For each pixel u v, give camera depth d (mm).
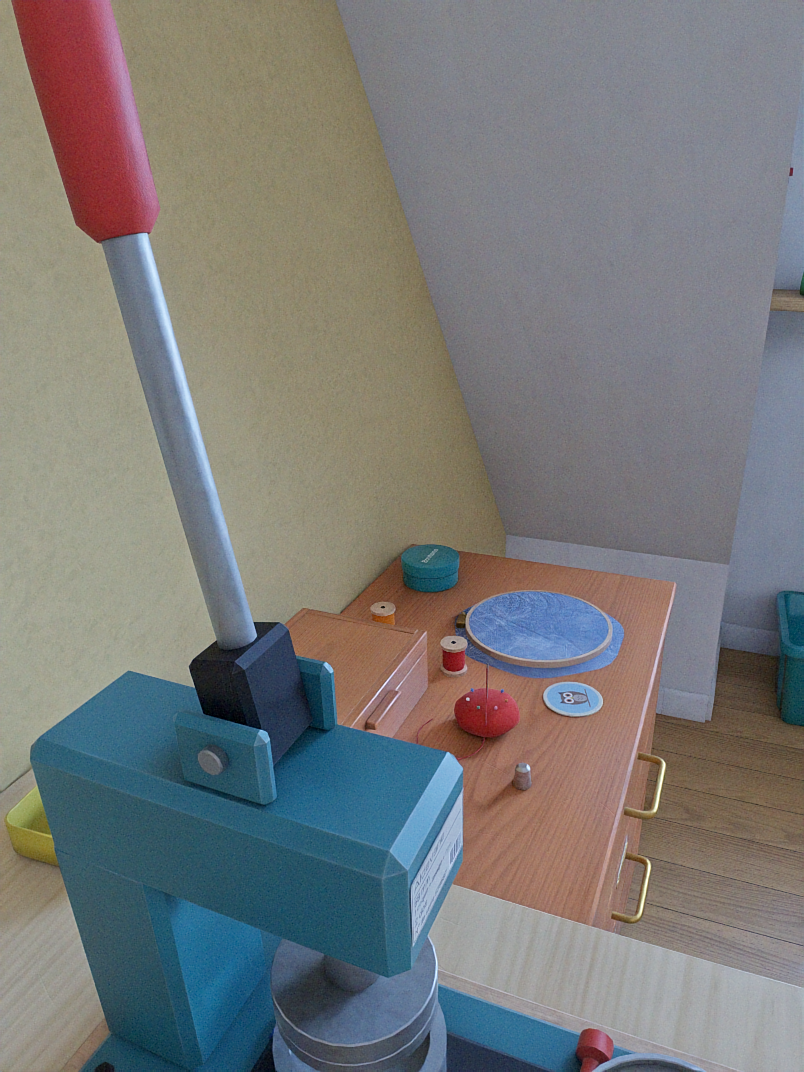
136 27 600
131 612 690
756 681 1952
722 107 834
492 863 652
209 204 713
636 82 840
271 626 276
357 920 251
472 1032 361
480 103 920
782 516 1930
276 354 851
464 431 1471
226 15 696
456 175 1020
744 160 878
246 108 743
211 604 260
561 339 1227
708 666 1763
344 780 272
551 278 1125
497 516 1760
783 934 1266
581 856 655
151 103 628
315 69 843
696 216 962
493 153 974
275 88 781
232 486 808
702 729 1783
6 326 533
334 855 246
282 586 928
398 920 248
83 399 607
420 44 877
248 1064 349
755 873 1388
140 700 321
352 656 824
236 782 259
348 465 1046
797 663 1708
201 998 336
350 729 299
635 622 1019
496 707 793
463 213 1071
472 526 1595
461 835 294
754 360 1139
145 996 331
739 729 1777
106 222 217
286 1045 327
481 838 678
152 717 310
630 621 1022
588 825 688
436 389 1308
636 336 1172
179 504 250
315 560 995
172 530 728
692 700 1797
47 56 201
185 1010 328
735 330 1101
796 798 1561
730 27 760
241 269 772
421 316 1209
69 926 460
